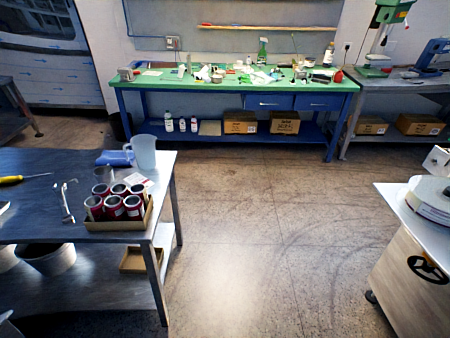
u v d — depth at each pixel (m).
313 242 1.874
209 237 1.888
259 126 2.984
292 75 2.470
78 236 0.931
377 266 1.406
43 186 1.149
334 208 2.162
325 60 2.670
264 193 2.295
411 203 0.960
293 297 1.546
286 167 2.629
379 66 2.768
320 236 1.920
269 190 2.330
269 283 1.613
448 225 0.892
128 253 1.535
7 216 1.008
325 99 2.319
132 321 1.424
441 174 1.340
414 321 1.189
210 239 1.873
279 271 1.680
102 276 1.421
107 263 1.485
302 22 2.556
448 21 2.645
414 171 2.617
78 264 1.478
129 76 2.207
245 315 1.457
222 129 2.907
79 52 2.943
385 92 2.325
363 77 2.446
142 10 2.507
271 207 2.153
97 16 2.585
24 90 3.230
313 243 1.867
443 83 2.261
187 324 1.414
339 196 2.286
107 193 0.966
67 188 1.141
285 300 1.530
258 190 2.326
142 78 2.304
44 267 1.346
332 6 2.481
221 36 2.633
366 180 2.481
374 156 2.830
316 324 1.430
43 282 1.398
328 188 2.372
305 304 1.514
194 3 2.468
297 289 1.586
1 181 1.138
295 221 2.033
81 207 1.048
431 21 2.631
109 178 1.155
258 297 1.541
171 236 1.645
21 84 3.188
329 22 2.557
